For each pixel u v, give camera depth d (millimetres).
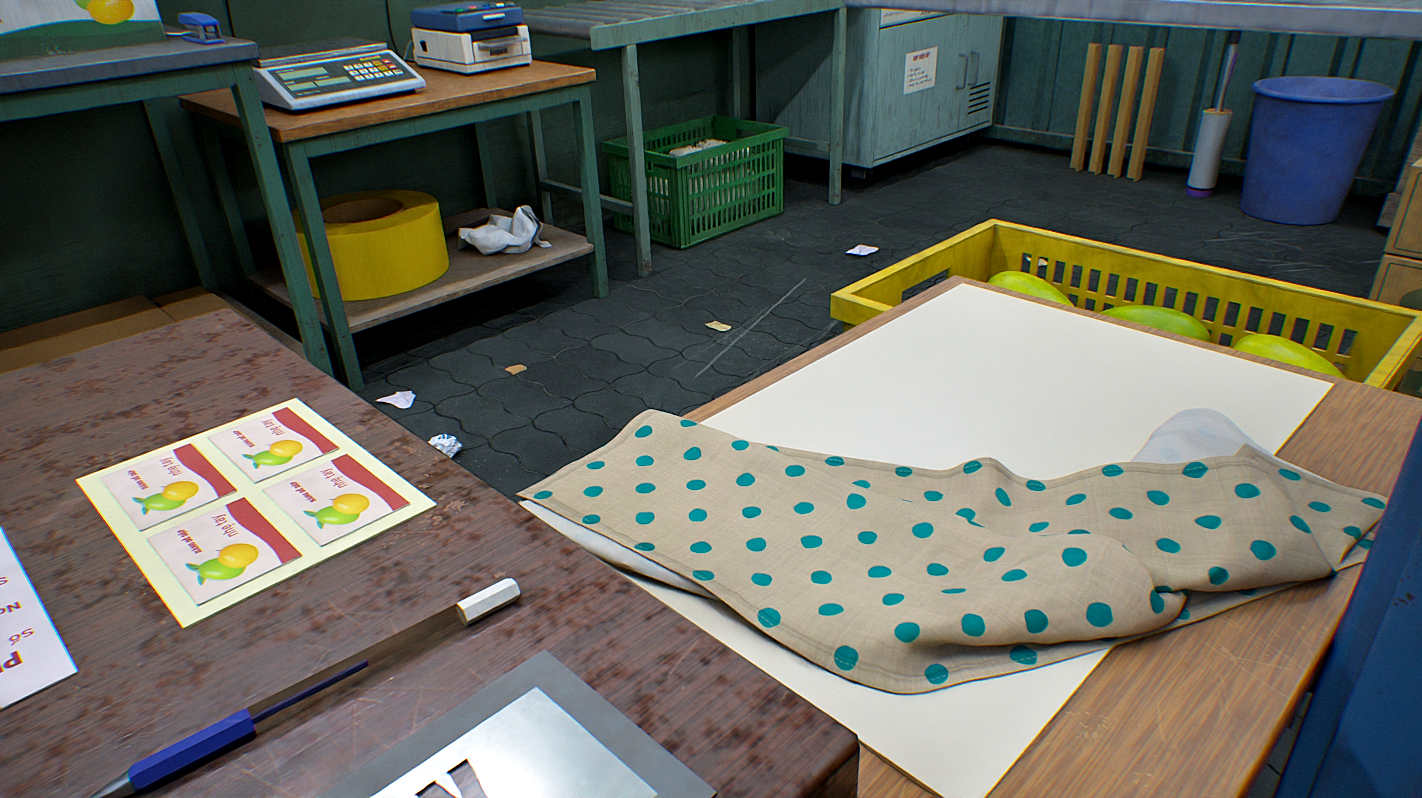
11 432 471
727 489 556
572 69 2365
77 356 549
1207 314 2384
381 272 2246
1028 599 433
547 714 293
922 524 512
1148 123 3337
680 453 589
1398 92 2941
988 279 1315
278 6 2351
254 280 2417
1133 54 3303
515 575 356
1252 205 3017
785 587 475
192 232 2315
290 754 285
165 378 519
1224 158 3347
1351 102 2704
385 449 442
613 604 339
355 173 2630
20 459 447
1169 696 411
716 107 3542
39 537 390
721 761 276
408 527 386
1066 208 3185
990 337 734
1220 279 1092
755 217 3155
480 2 2460
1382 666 400
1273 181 2923
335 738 290
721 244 2999
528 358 2311
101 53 1606
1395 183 3010
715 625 458
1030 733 393
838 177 3277
